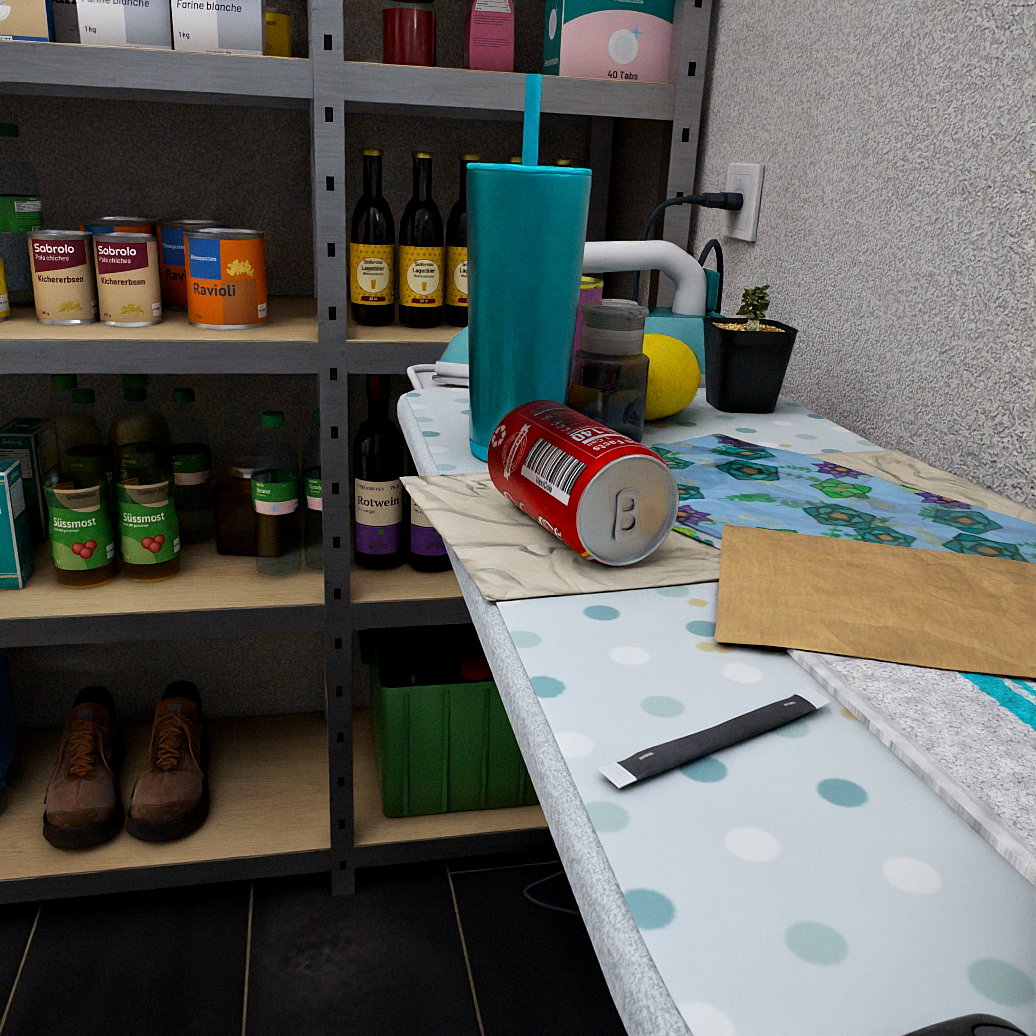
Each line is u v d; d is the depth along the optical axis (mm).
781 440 793
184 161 1479
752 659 438
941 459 796
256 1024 1277
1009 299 713
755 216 1097
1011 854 314
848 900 295
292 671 1812
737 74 1142
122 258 1205
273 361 1208
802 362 1014
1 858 1417
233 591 1355
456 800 1558
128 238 1200
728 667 430
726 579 511
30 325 1216
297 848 1471
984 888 303
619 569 523
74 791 1453
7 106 1404
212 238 1209
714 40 1202
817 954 274
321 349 1214
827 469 705
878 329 878
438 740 1510
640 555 523
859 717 393
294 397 1638
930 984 266
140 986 1325
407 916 1473
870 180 883
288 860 1466
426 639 1774
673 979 263
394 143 1533
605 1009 1328
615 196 1596
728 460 715
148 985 1327
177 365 1185
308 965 1375
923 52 802
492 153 1569
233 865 1448
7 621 1249
